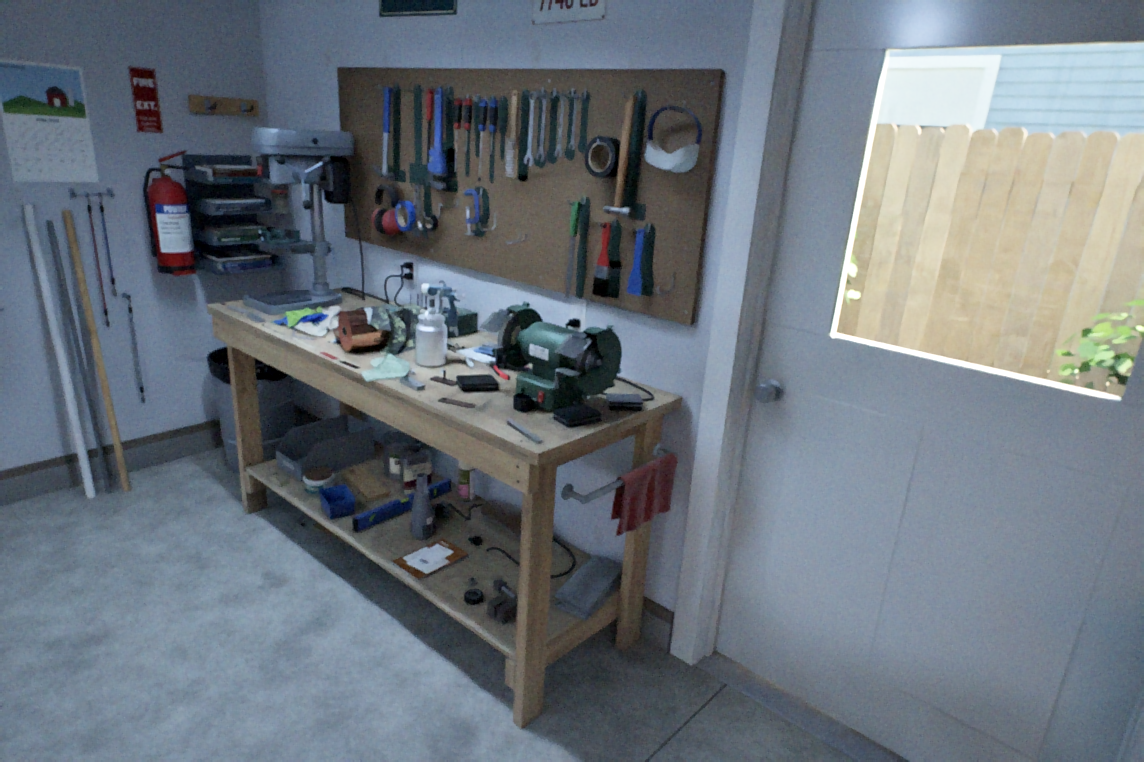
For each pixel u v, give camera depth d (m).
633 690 2.312
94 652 2.344
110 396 3.196
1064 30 1.531
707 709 2.257
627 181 2.180
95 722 2.088
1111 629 1.703
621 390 2.236
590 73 2.187
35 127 2.884
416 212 2.803
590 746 2.097
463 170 2.646
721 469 2.204
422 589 2.371
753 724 2.212
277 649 2.396
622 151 2.098
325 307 2.956
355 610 2.601
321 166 2.847
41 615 2.496
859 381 1.965
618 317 2.344
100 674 2.258
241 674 2.285
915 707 2.059
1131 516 1.631
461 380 2.152
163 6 3.090
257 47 3.399
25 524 3.005
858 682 2.160
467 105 2.485
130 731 2.064
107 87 3.020
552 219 2.410
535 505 1.905
